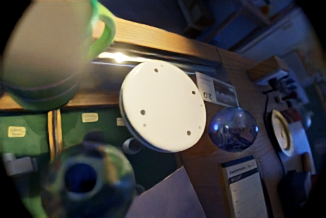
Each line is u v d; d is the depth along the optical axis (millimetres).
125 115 180
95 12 95
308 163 460
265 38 1813
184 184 206
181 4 2059
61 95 127
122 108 184
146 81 203
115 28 149
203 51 365
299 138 553
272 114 429
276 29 1668
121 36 243
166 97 212
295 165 443
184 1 2150
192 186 212
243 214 232
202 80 318
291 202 301
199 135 220
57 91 115
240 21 1953
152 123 184
